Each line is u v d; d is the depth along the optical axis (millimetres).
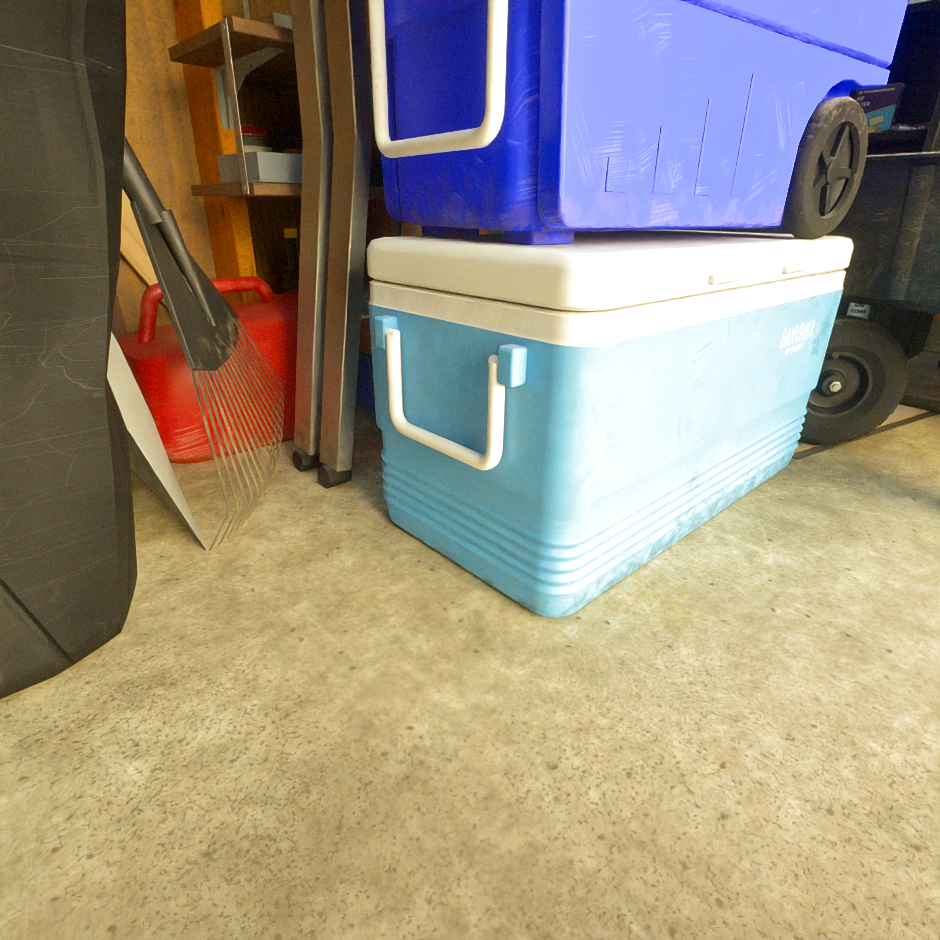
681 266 572
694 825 444
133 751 498
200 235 1285
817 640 637
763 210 703
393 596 700
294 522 861
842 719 538
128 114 1132
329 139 854
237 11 1204
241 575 736
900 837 437
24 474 503
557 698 557
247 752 498
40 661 548
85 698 550
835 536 842
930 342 1968
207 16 1056
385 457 805
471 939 373
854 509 920
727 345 699
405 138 670
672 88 550
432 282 626
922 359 1874
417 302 656
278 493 947
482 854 422
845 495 965
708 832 439
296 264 1166
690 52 548
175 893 395
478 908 389
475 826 441
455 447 646
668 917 386
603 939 374
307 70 826
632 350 556
